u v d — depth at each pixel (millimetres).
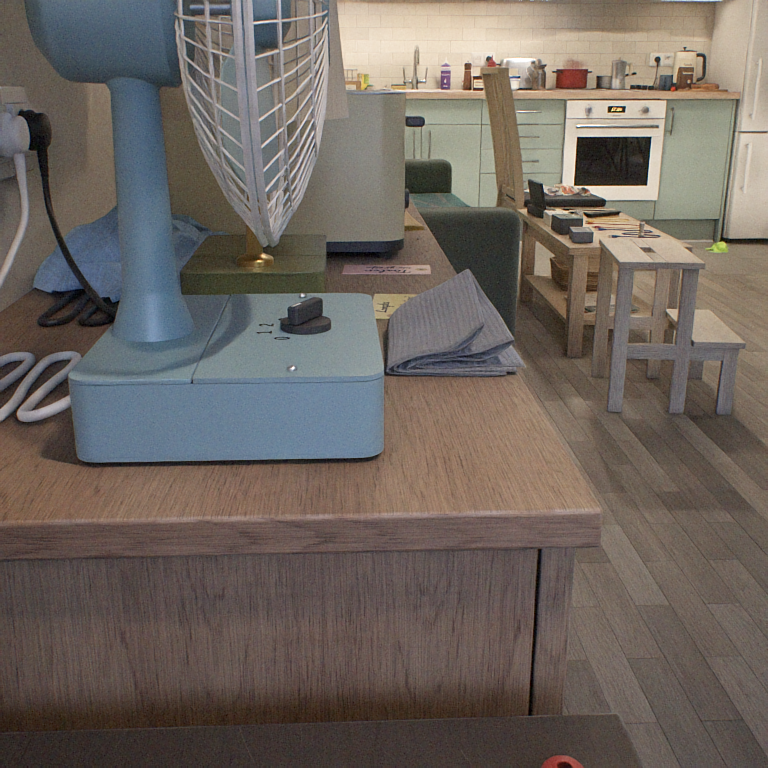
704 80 6119
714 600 1877
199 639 479
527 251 4259
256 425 502
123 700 488
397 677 492
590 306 3657
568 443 2677
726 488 2387
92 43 496
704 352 2846
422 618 482
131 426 498
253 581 470
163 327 563
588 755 408
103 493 474
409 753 409
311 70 469
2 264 894
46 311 811
